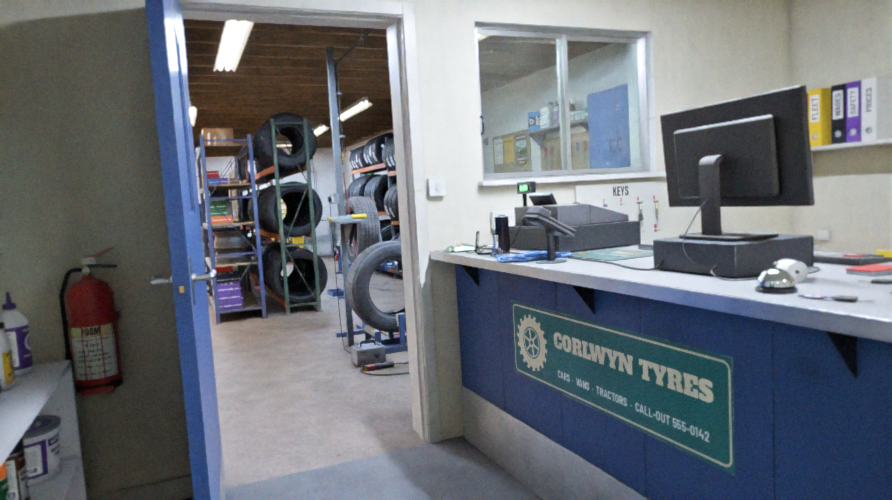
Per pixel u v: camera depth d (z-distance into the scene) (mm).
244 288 8217
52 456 1920
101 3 2422
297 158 6898
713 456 1606
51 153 2385
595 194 3350
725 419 1559
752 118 1618
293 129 7019
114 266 2389
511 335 2561
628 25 3394
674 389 1716
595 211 2555
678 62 3543
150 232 2533
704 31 3604
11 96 2325
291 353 5109
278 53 5265
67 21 2381
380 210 9958
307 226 6988
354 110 8121
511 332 2559
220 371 4674
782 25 3843
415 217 2969
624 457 1947
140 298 2532
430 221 3007
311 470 2833
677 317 1682
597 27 3317
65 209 2413
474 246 2841
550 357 2295
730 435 1549
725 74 3684
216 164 13282
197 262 2099
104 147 2453
